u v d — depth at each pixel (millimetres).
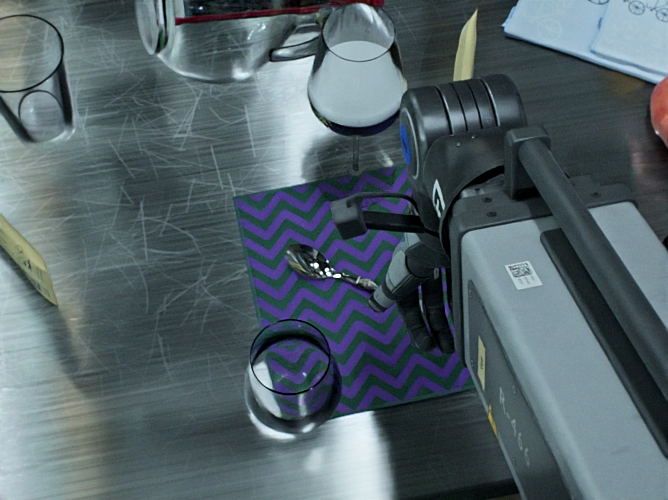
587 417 453
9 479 979
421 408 1007
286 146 1136
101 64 1185
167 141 1140
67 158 1131
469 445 990
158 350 1034
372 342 1033
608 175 1118
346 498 969
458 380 1015
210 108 1158
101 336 1041
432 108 692
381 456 986
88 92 1169
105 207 1105
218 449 990
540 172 549
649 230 549
